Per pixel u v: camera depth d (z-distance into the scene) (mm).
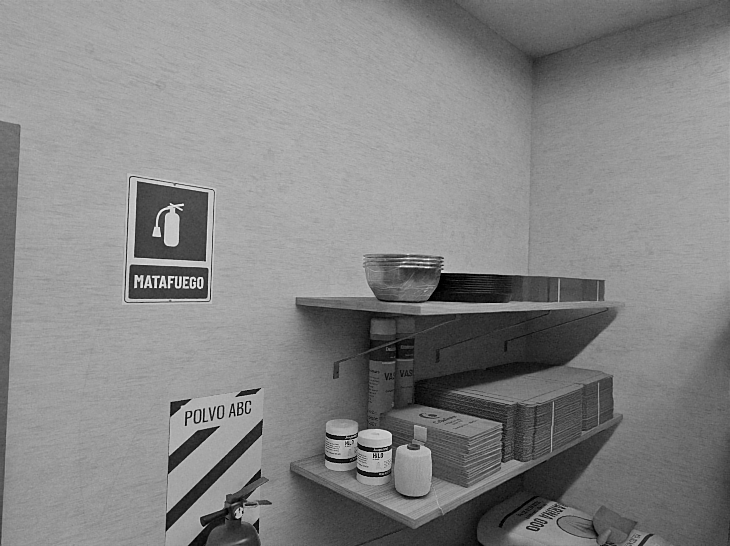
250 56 1233
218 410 1173
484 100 2007
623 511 1963
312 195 1376
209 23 1155
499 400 1422
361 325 1515
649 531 1896
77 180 961
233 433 1202
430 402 1556
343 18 1455
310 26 1368
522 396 1482
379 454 1192
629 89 2006
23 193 899
